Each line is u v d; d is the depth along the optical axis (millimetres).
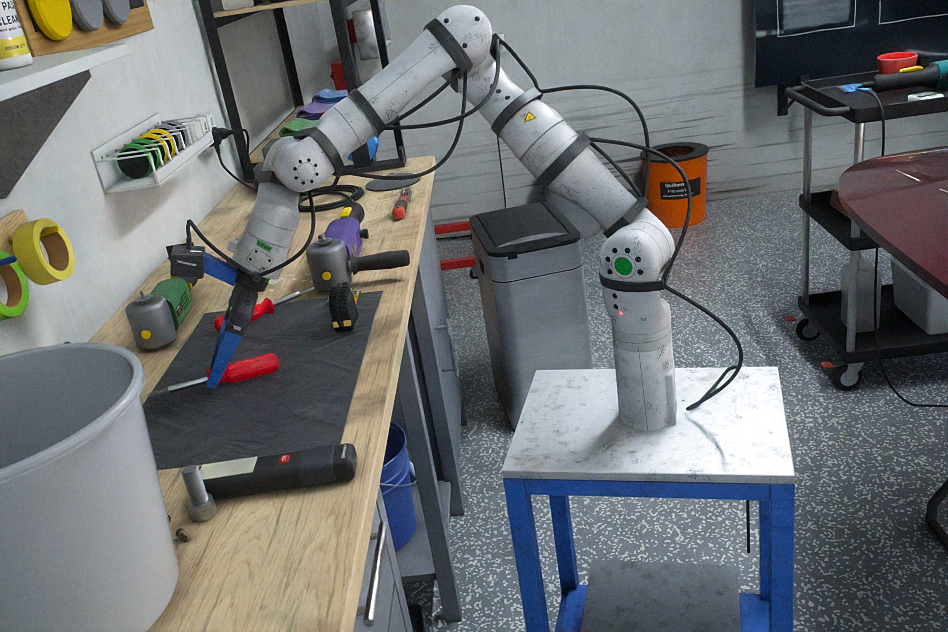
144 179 1819
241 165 2647
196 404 1297
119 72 1926
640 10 4202
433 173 2440
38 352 931
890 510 2198
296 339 1465
